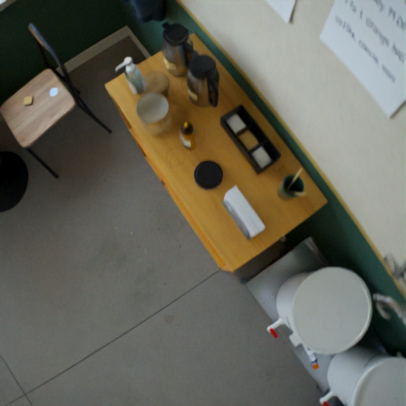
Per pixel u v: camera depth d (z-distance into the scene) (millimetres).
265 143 1164
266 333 1940
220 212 1122
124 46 2312
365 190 878
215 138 1171
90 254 2026
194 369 1896
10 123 1711
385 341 1384
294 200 1131
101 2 1903
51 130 2184
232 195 1002
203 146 1166
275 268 1528
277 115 1099
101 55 2298
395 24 469
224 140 1170
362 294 1147
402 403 1060
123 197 2096
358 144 786
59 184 2110
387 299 951
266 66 957
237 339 1933
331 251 1395
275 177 1146
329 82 741
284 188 1133
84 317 1949
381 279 1090
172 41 1028
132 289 1988
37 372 1871
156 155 1159
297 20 695
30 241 2036
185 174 1146
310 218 1398
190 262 2022
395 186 741
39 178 2118
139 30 2019
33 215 2070
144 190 2106
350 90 691
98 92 2238
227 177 1145
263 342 1930
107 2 1933
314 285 1155
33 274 1996
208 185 1118
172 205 2088
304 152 1087
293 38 753
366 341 1457
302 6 648
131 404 1846
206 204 1127
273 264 1531
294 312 1137
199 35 1245
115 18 2106
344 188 982
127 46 2311
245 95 1205
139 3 1159
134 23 2017
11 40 1703
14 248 2026
